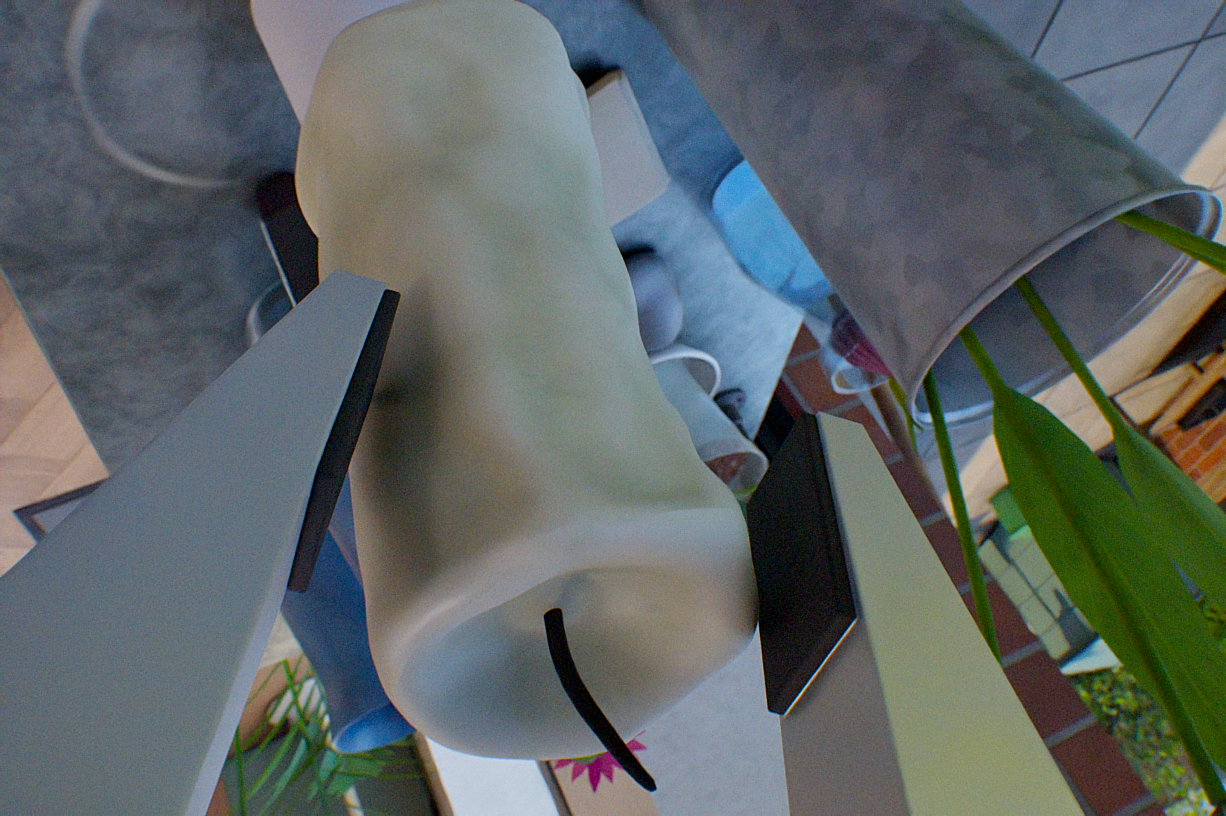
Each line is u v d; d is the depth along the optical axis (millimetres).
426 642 114
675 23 468
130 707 74
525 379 122
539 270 138
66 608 78
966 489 4906
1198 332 4601
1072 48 2393
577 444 115
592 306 135
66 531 84
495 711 126
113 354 523
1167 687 249
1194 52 2658
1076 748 950
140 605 81
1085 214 331
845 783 99
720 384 849
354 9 361
